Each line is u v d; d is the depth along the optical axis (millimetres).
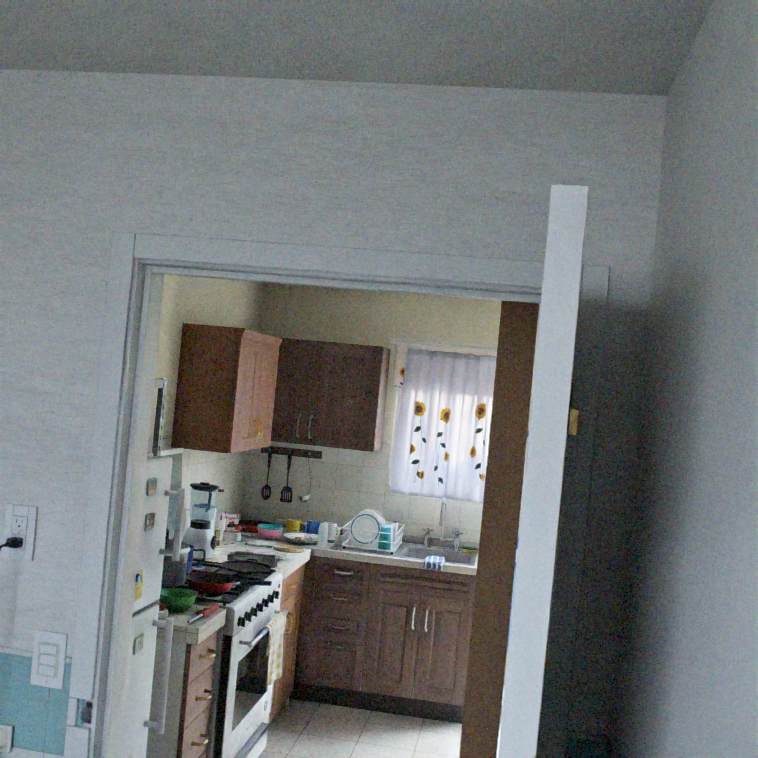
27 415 1943
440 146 1827
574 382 1765
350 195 1852
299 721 4944
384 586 5164
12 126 1967
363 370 5480
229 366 4513
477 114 1818
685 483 1236
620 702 1639
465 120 1821
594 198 1780
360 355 5482
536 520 883
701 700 1019
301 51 1713
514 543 2917
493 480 2932
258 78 1887
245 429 4723
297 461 5840
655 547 1429
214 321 5029
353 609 5187
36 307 1946
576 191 886
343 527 5296
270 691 4382
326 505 5805
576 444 1761
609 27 1471
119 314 1906
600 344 1760
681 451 1287
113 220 1926
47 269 1945
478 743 2917
